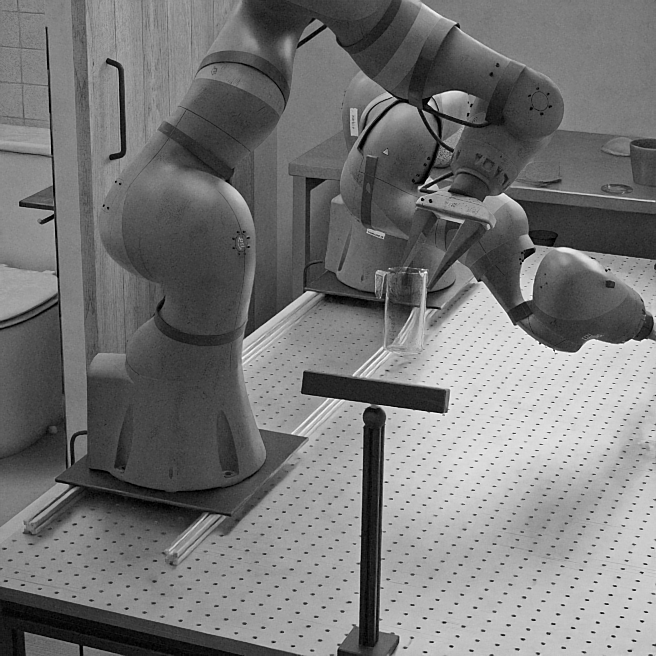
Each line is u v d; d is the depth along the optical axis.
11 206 4.363
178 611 2.014
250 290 2.262
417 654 1.925
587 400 2.687
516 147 2.352
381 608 2.027
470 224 2.320
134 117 3.673
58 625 2.076
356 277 3.138
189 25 3.887
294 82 4.595
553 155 4.076
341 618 2.002
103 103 3.521
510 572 2.120
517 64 2.329
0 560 2.134
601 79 4.278
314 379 1.824
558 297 2.528
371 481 1.849
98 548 2.169
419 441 2.519
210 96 2.238
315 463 2.436
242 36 2.268
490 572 2.120
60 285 3.781
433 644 1.947
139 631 2.020
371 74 2.353
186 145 2.244
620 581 2.101
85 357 3.821
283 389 2.716
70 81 3.596
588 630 1.983
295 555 2.157
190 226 2.170
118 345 3.750
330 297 3.175
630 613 2.023
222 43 2.273
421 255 3.113
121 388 2.307
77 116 3.481
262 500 2.314
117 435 2.320
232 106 2.234
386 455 2.467
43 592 2.054
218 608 2.022
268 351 2.889
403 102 2.663
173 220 2.175
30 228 4.364
